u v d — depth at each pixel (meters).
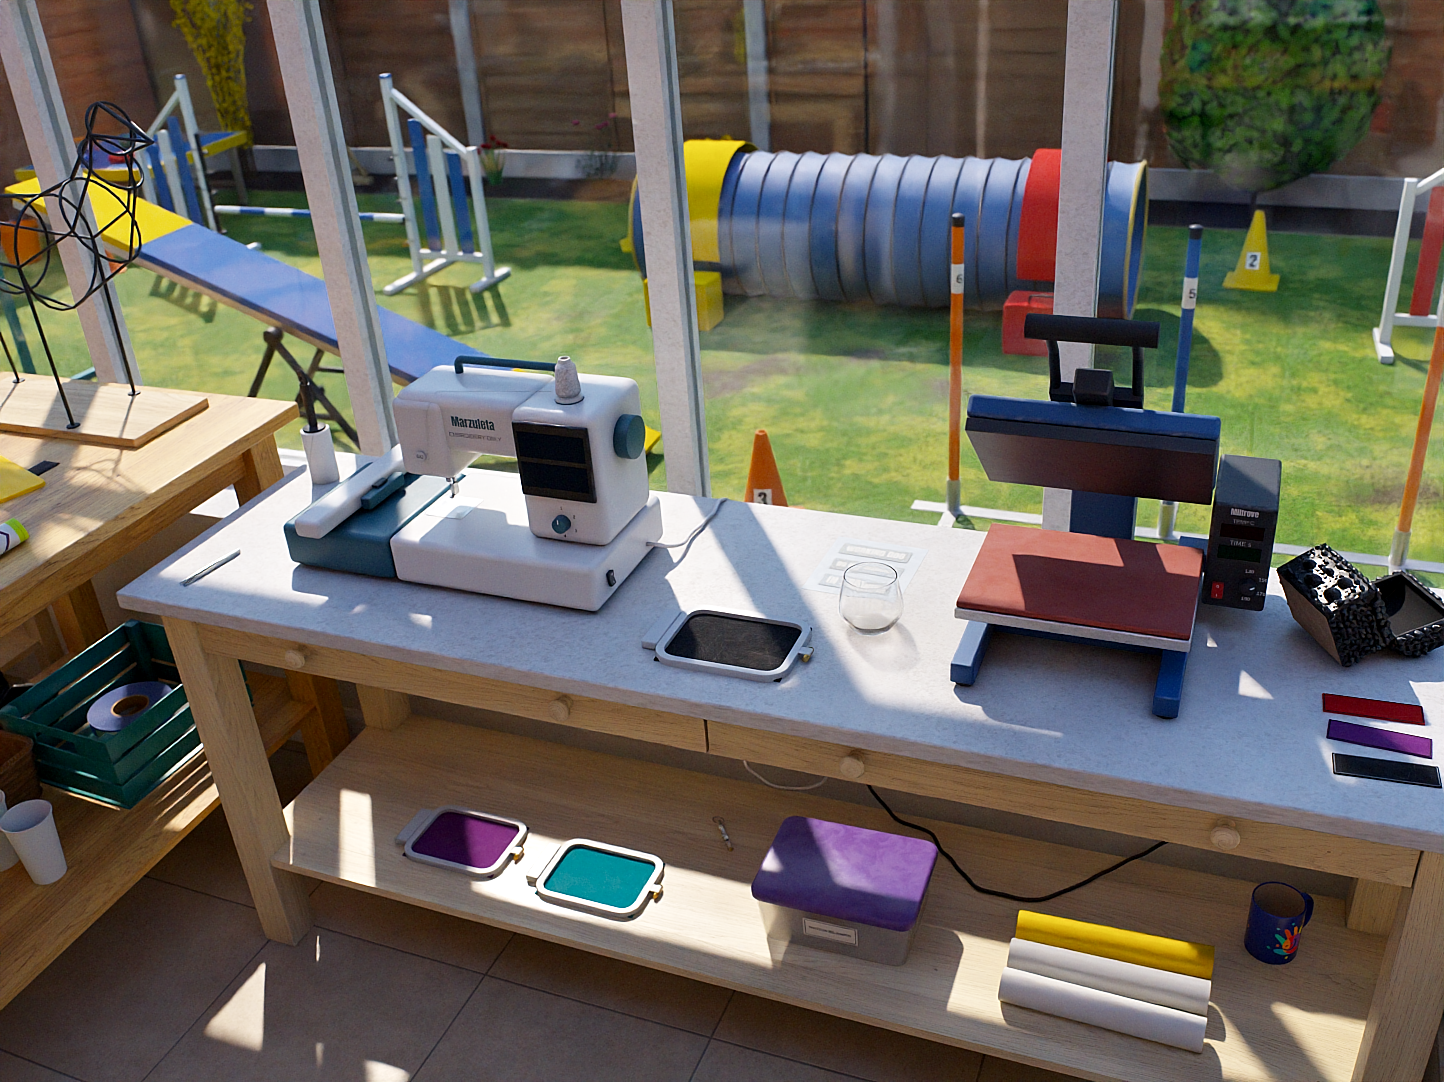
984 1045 1.945
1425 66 5.935
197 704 2.253
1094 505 1.904
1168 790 1.557
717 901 2.243
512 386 1.988
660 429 4.526
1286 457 4.045
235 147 7.654
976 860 2.289
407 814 2.493
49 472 2.320
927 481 4.055
